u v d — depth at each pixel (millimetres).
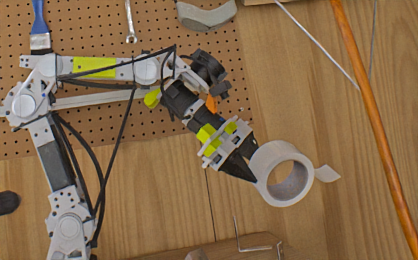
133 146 1048
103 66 804
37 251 966
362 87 991
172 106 748
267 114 1108
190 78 811
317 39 1175
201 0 1135
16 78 1029
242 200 1049
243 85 1094
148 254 982
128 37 1062
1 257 953
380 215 1080
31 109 781
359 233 1063
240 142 792
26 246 966
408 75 1184
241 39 1148
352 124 1130
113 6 1102
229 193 1050
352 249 1051
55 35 1065
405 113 1156
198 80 800
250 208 1047
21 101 784
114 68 804
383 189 1098
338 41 1182
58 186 757
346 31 1041
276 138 1096
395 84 1173
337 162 1101
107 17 1093
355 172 1100
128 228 1003
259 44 1151
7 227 970
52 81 796
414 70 1191
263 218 1045
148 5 1114
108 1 1103
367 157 1113
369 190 1093
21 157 989
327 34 1183
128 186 1025
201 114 778
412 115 1158
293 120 1113
